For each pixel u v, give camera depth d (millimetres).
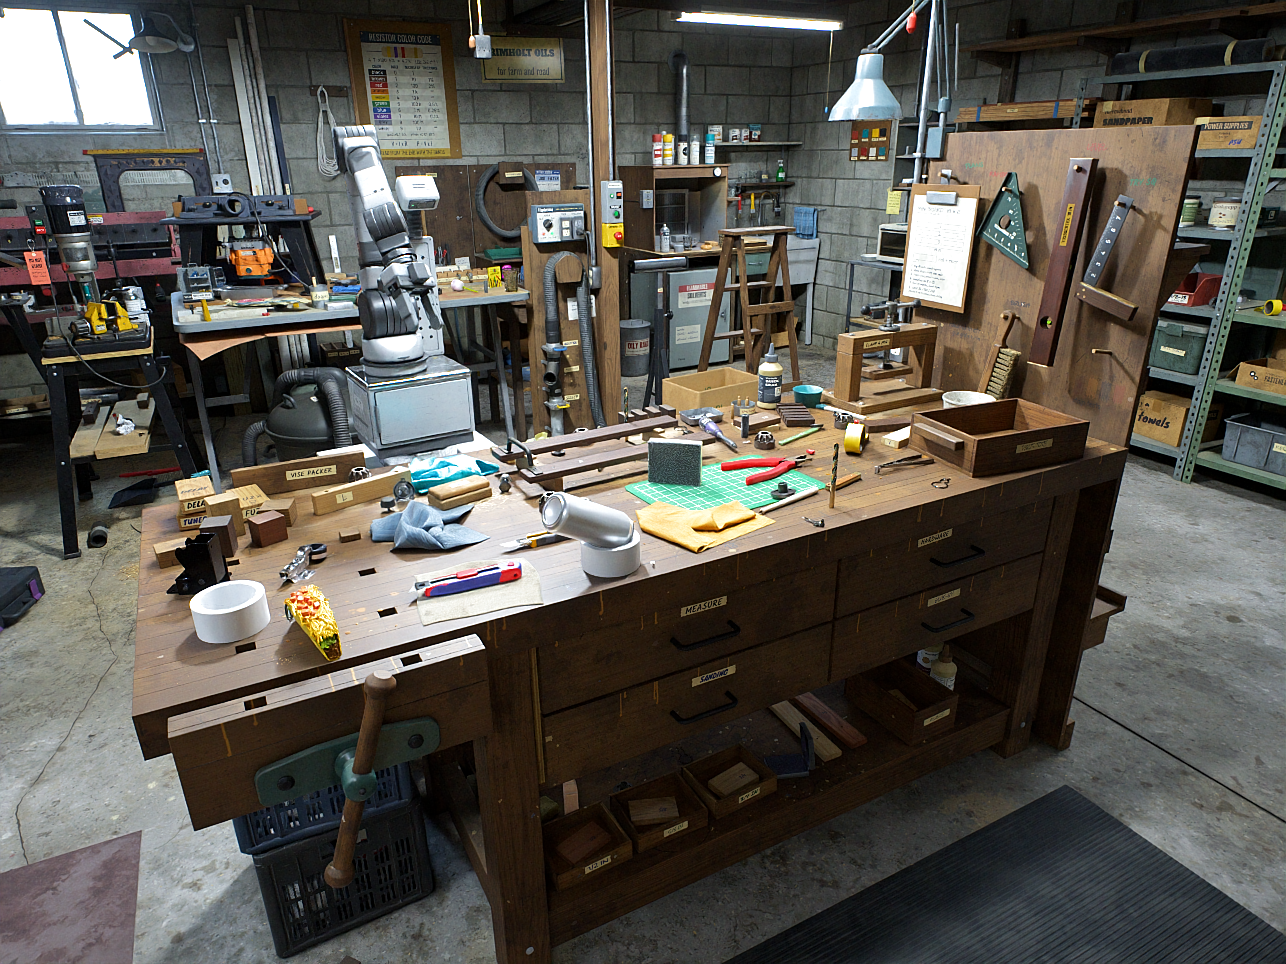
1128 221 1800
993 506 1728
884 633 1785
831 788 1906
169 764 2250
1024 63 4821
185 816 2071
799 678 1702
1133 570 3194
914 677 2172
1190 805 2057
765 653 1628
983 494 1699
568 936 1659
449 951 1710
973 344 2222
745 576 1457
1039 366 2059
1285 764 2188
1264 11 3512
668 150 5796
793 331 4494
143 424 3663
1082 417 1983
